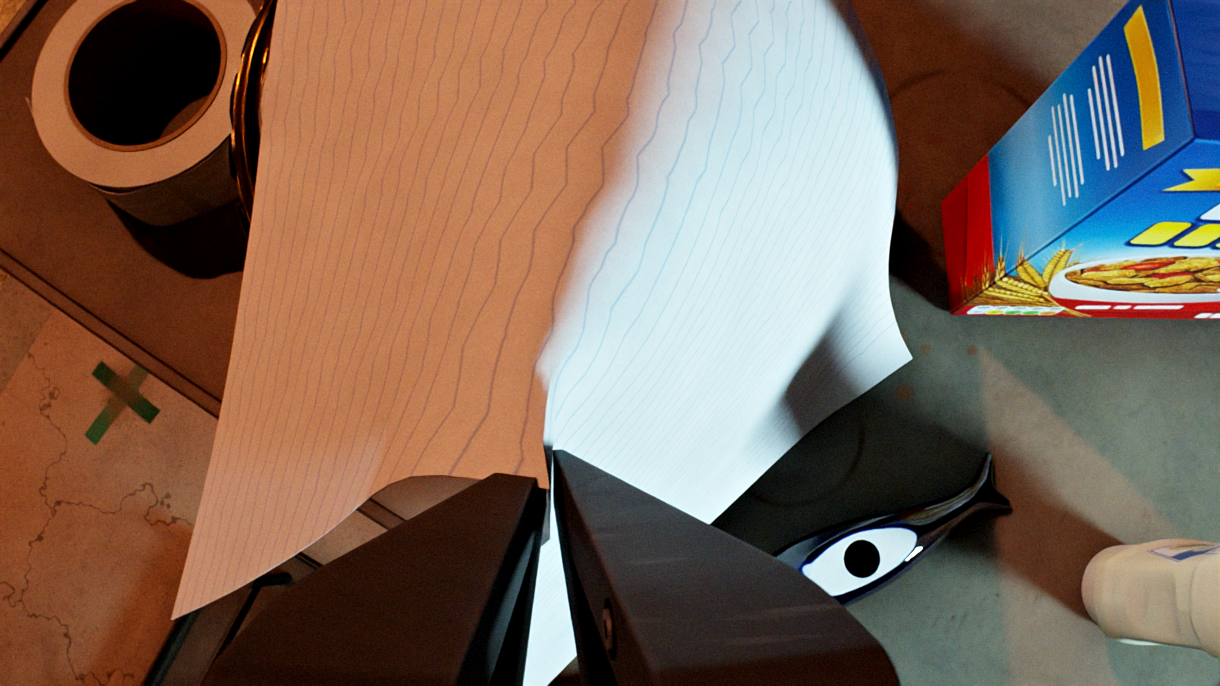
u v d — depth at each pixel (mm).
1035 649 426
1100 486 444
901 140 475
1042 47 491
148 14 431
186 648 1192
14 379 1255
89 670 1182
